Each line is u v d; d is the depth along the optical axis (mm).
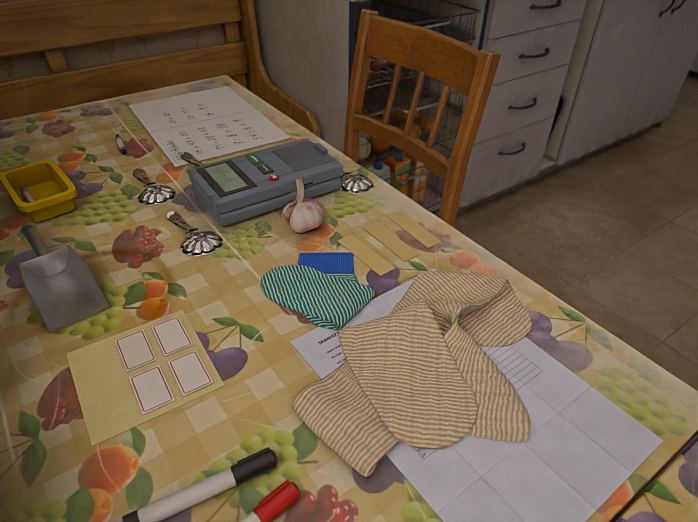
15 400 478
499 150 1892
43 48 1338
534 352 534
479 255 662
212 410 473
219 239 672
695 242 1970
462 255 661
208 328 554
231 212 688
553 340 549
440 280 598
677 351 1536
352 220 719
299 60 1521
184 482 419
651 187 2290
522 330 551
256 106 1029
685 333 1593
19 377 499
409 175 1830
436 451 444
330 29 1339
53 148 873
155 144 891
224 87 1097
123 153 860
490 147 1848
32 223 700
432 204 1929
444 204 1073
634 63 2144
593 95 2084
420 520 399
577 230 2019
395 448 445
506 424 447
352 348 514
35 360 515
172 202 747
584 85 2004
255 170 733
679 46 2303
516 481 424
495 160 1911
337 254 653
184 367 510
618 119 2324
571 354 534
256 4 1610
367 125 1221
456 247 675
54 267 612
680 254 1909
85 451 439
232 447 445
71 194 701
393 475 427
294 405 465
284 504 394
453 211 1081
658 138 2689
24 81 1348
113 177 800
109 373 504
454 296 584
